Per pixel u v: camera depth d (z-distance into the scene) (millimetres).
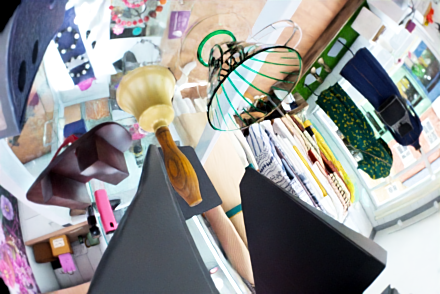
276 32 226
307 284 53
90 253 985
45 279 533
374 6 1005
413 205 1600
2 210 348
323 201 1343
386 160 1576
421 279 610
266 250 71
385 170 1567
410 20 770
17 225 490
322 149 1773
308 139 1758
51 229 697
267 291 65
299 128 1866
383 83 1326
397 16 837
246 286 875
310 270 54
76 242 970
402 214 1776
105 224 293
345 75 1659
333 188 1506
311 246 57
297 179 1396
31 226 606
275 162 1409
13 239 371
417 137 1175
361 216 2288
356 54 1443
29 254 496
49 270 658
